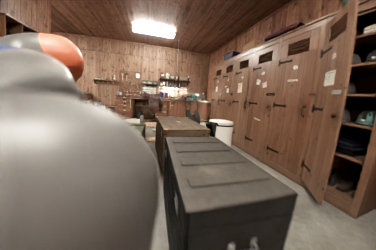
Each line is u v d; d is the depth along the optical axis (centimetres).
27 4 220.4
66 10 329.0
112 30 438.7
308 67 166.8
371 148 110.9
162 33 424.2
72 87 23.2
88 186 7.6
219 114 392.1
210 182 64.6
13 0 193.0
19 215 5.3
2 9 177.8
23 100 8.1
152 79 572.9
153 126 245.8
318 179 130.7
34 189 5.9
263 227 58.4
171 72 589.3
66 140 7.8
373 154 109.4
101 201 8.0
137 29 406.4
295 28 188.8
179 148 105.2
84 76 505.1
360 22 142.6
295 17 242.0
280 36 204.8
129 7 313.2
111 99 542.2
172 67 587.3
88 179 7.7
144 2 293.0
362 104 155.7
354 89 142.7
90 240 7.3
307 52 167.8
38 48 30.1
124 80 542.9
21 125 6.8
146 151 13.0
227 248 54.9
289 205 60.5
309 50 165.5
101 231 7.8
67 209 6.6
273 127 216.1
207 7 296.7
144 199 11.2
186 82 613.0
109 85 532.9
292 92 187.1
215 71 425.4
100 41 502.2
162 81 584.9
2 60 15.4
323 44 150.2
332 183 154.3
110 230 8.3
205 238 51.1
